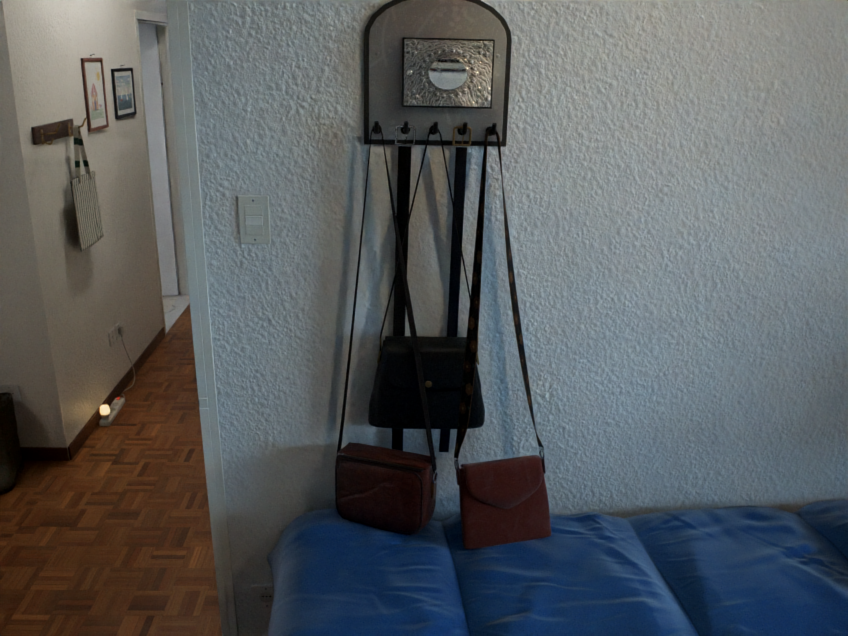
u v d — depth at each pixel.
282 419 1.946
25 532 2.948
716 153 1.767
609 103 1.716
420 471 1.817
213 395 1.908
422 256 1.817
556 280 1.855
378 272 1.825
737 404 2.001
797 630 1.574
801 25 1.676
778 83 1.718
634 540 1.893
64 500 3.172
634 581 1.710
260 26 1.622
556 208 1.794
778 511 1.991
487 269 1.837
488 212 1.789
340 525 1.892
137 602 2.593
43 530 2.965
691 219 1.820
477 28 1.634
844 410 2.026
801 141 1.767
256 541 2.070
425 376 1.814
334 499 2.036
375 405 1.859
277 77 1.660
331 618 1.582
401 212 1.758
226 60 1.642
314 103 1.683
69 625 2.472
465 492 1.832
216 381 1.901
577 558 1.795
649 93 1.713
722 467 2.066
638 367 1.948
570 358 1.929
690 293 1.885
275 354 1.884
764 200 1.812
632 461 2.044
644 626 1.577
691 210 1.812
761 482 2.091
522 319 1.886
